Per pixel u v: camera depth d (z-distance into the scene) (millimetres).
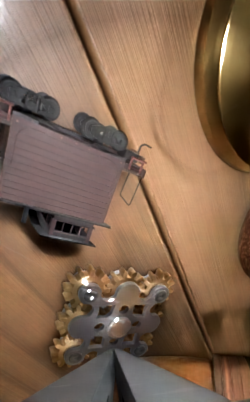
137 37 100
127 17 96
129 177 126
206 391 67
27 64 91
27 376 160
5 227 113
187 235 158
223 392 129
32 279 131
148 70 107
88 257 138
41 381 167
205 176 143
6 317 135
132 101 110
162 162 129
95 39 95
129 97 109
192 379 137
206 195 150
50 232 98
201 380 137
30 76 93
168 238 154
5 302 131
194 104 121
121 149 98
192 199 147
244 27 101
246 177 155
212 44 106
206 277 184
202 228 160
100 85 106
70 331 137
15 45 87
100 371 84
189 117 123
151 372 81
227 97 113
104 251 140
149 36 101
